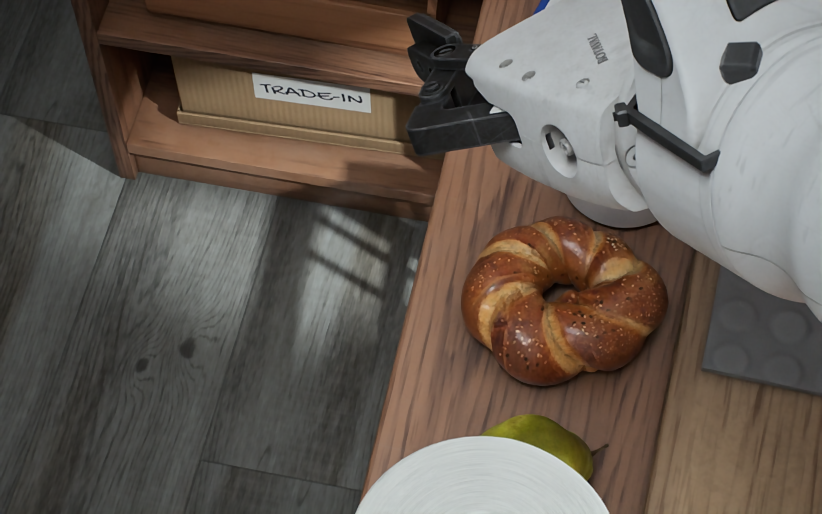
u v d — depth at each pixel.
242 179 1.994
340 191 1.971
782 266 0.514
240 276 1.953
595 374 0.986
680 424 0.952
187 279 1.952
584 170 0.606
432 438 0.967
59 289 1.947
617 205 0.607
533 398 0.979
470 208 1.046
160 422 1.860
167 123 1.972
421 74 0.723
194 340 1.911
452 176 1.058
